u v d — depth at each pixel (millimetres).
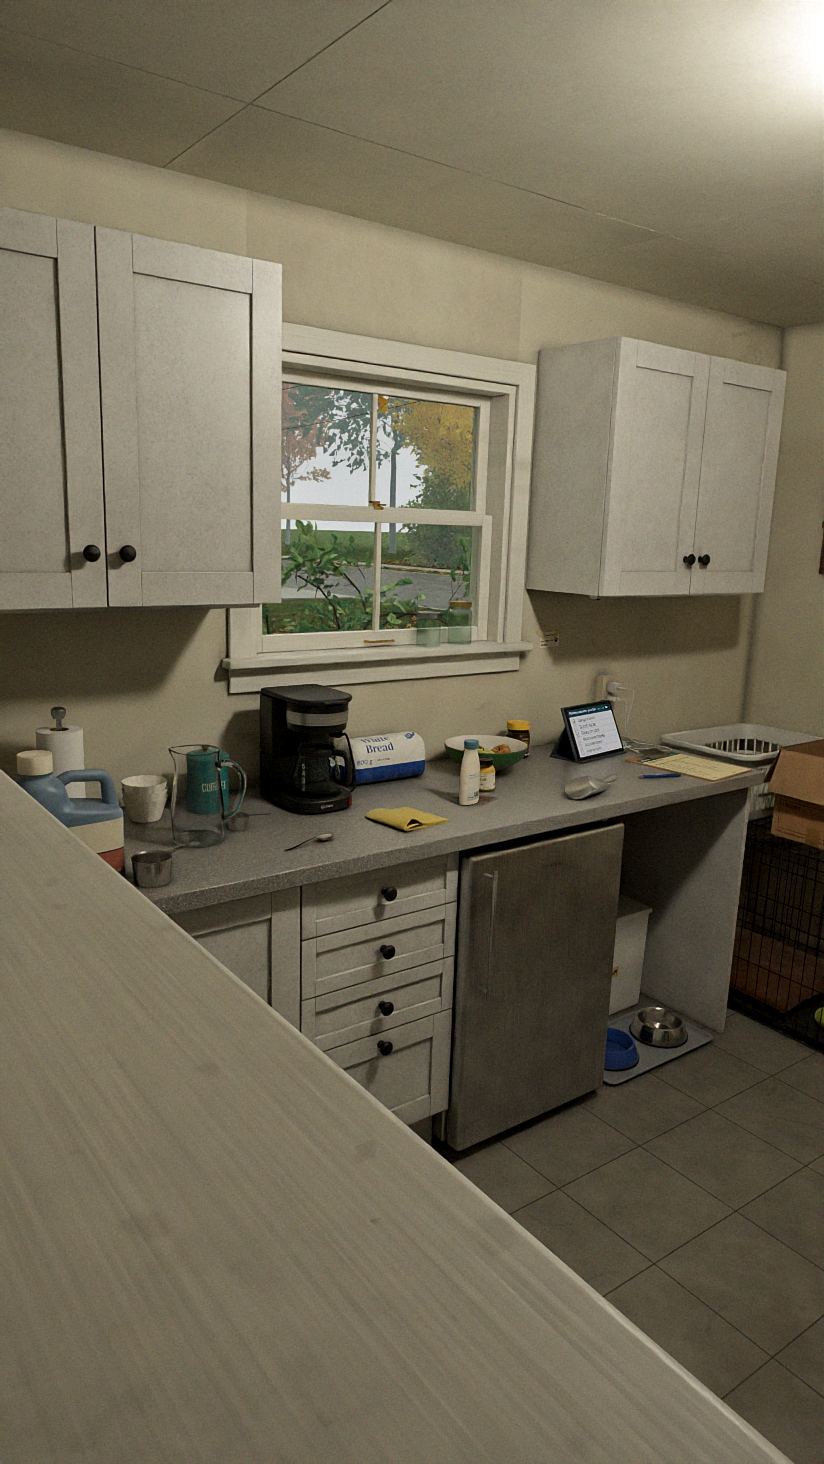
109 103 1820
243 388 2025
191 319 1932
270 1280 122
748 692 3852
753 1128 2659
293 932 2059
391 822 2278
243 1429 101
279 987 2065
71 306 1786
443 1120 2489
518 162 2051
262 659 2481
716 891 3118
